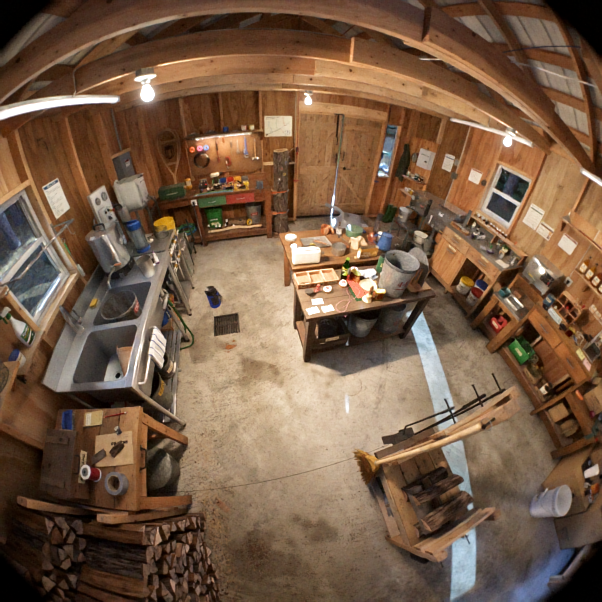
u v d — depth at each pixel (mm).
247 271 3124
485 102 993
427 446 679
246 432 1657
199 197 2945
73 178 1227
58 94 474
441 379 2017
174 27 963
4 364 490
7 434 448
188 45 598
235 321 2481
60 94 481
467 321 2590
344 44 733
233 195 3082
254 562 956
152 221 2390
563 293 1421
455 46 366
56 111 749
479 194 2568
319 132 3268
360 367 2126
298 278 1922
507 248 2219
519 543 723
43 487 446
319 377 2043
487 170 2306
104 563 341
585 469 704
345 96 2858
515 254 2167
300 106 2820
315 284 1837
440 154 3034
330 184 4033
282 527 1159
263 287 2897
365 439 1639
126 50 497
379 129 3377
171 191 2847
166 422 1483
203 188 3192
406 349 2282
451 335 2423
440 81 877
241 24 1692
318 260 2005
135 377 1050
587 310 1276
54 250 1078
